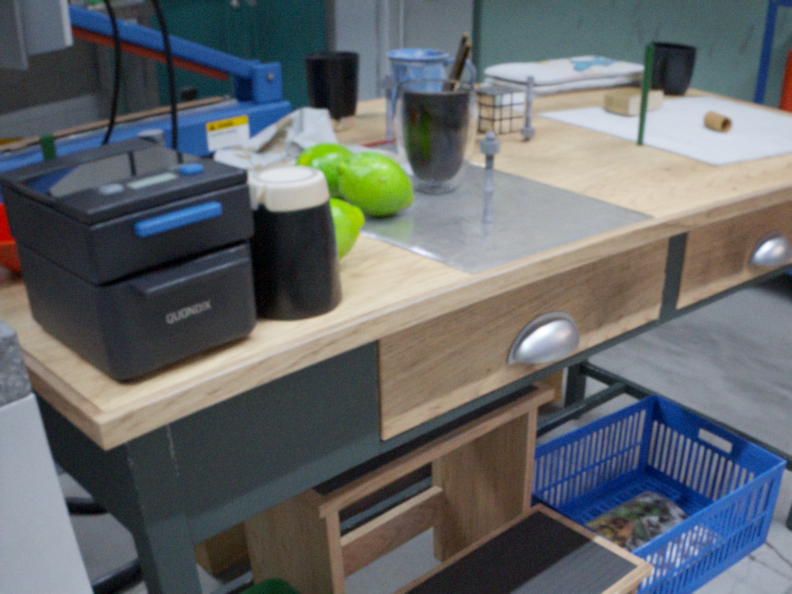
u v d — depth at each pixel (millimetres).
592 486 1879
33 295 628
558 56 3350
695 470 1875
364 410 769
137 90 3036
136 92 3047
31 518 493
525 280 794
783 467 1693
